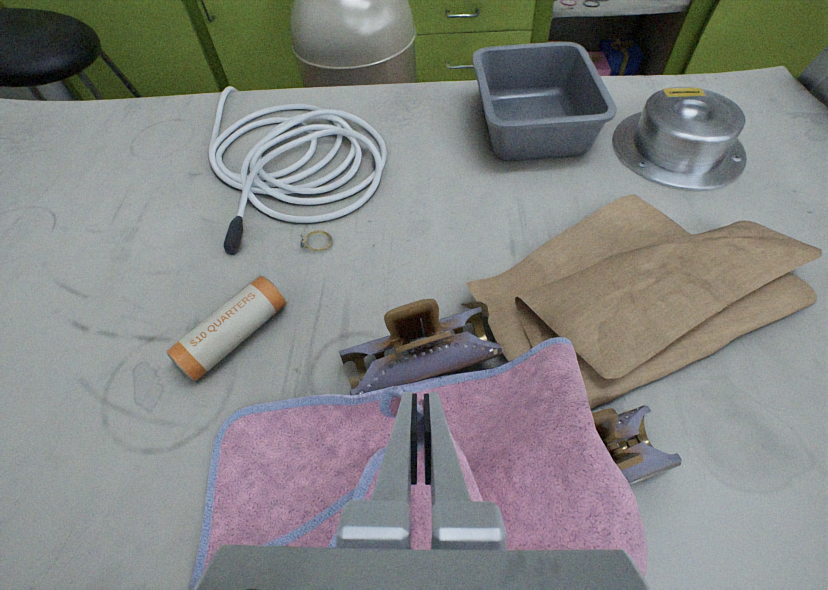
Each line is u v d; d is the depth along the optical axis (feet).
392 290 1.030
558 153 1.225
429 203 1.187
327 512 0.738
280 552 0.271
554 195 1.172
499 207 1.161
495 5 4.720
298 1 3.830
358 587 0.245
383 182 1.247
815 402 0.820
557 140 1.183
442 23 4.893
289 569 0.258
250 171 1.264
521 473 0.665
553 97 1.407
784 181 1.146
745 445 0.781
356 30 3.724
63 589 0.734
